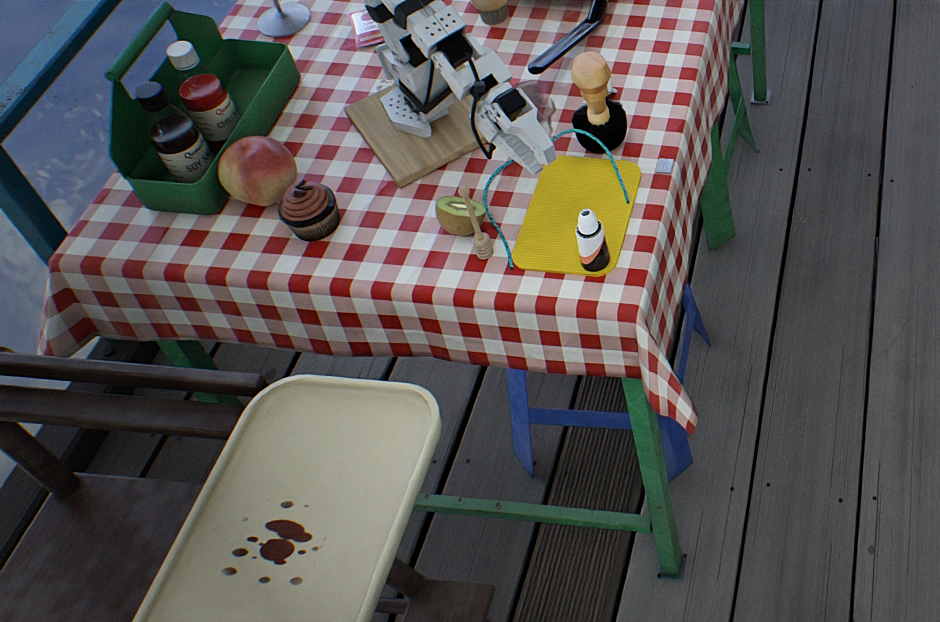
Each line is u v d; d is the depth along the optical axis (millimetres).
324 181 1375
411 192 1364
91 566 1228
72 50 1866
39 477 1249
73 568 1227
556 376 2065
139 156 1323
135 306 1322
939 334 2133
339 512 1079
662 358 1277
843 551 1842
